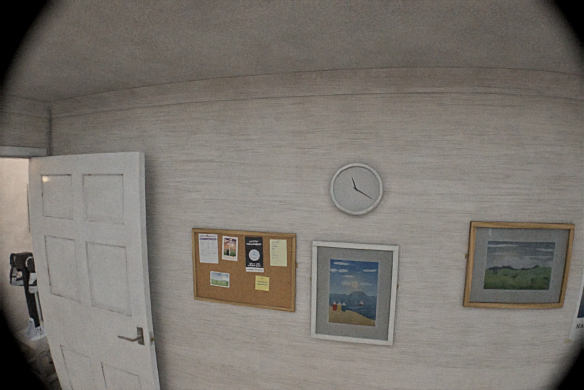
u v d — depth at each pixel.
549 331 1.209
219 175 1.504
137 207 1.412
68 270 1.588
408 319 1.352
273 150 1.434
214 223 1.528
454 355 1.315
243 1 0.742
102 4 0.694
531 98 1.171
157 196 1.592
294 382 1.498
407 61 1.134
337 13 0.802
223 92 1.454
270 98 1.419
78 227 1.534
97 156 1.461
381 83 1.292
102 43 0.935
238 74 1.330
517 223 1.203
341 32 0.918
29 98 1.497
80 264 1.551
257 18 0.834
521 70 1.100
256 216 1.476
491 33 0.840
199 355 1.610
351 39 0.966
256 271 1.484
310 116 1.385
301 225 1.430
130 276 1.456
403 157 1.309
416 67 1.187
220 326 1.565
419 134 1.288
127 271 1.460
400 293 1.352
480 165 1.241
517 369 1.251
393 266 1.331
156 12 0.772
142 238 1.430
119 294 1.490
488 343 1.277
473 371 1.299
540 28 0.750
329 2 0.746
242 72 1.304
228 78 1.371
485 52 0.986
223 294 1.534
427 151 1.286
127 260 1.453
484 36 0.867
